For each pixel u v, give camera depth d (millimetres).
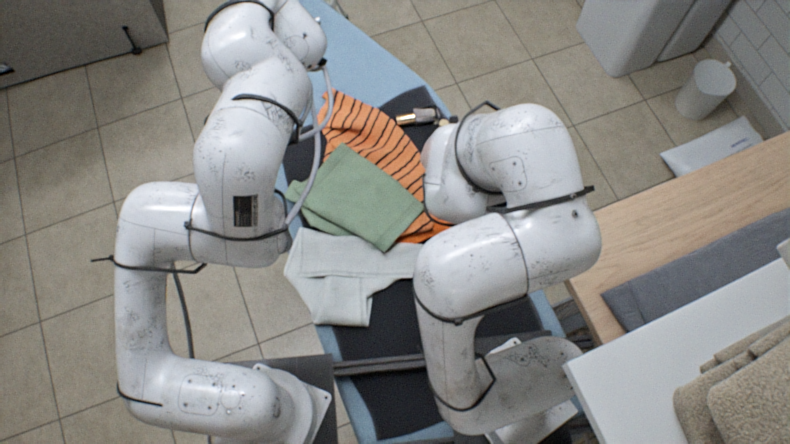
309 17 652
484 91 2174
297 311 1836
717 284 936
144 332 590
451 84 2183
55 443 1657
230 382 605
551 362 616
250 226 531
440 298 485
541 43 2272
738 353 492
